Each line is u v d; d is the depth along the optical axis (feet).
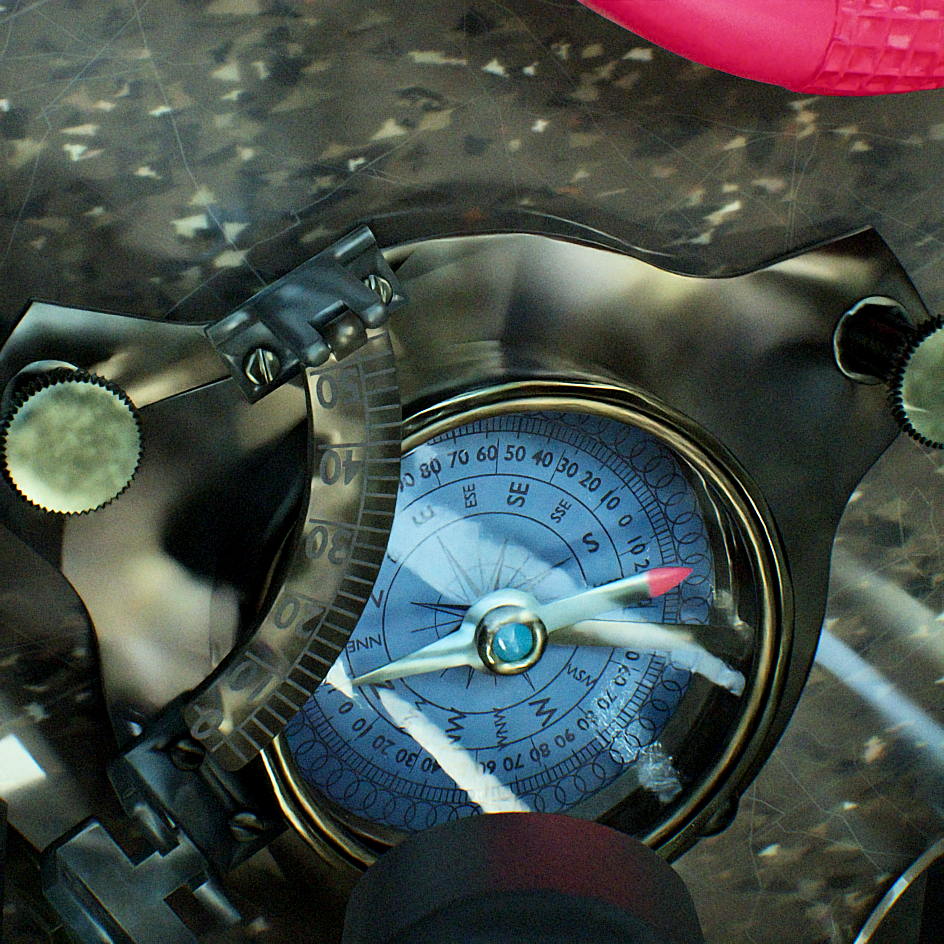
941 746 0.902
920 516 0.877
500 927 0.204
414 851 0.226
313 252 0.809
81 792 0.836
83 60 0.779
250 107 0.793
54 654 0.823
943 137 0.844
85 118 0.783
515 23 0.804
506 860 0.212
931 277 0.856
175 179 0.794
